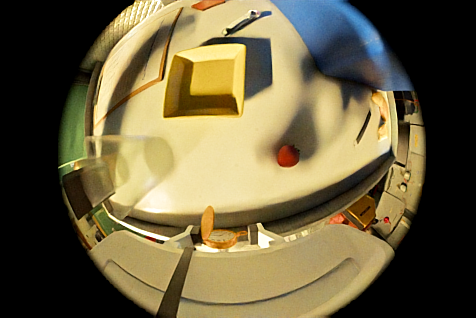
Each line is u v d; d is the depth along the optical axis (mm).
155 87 100
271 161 121
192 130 113
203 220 86
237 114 93
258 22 81
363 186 116
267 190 129
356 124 112
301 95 106
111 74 75
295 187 129
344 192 132
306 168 124
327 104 107
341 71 70
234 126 113
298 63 97
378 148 121
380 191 918
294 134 115
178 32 80
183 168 122
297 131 115
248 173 124
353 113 108
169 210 136
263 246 76
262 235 79
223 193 129
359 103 104
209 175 124
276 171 124
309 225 109
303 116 111
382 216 641
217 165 122
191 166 122
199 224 141
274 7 66
